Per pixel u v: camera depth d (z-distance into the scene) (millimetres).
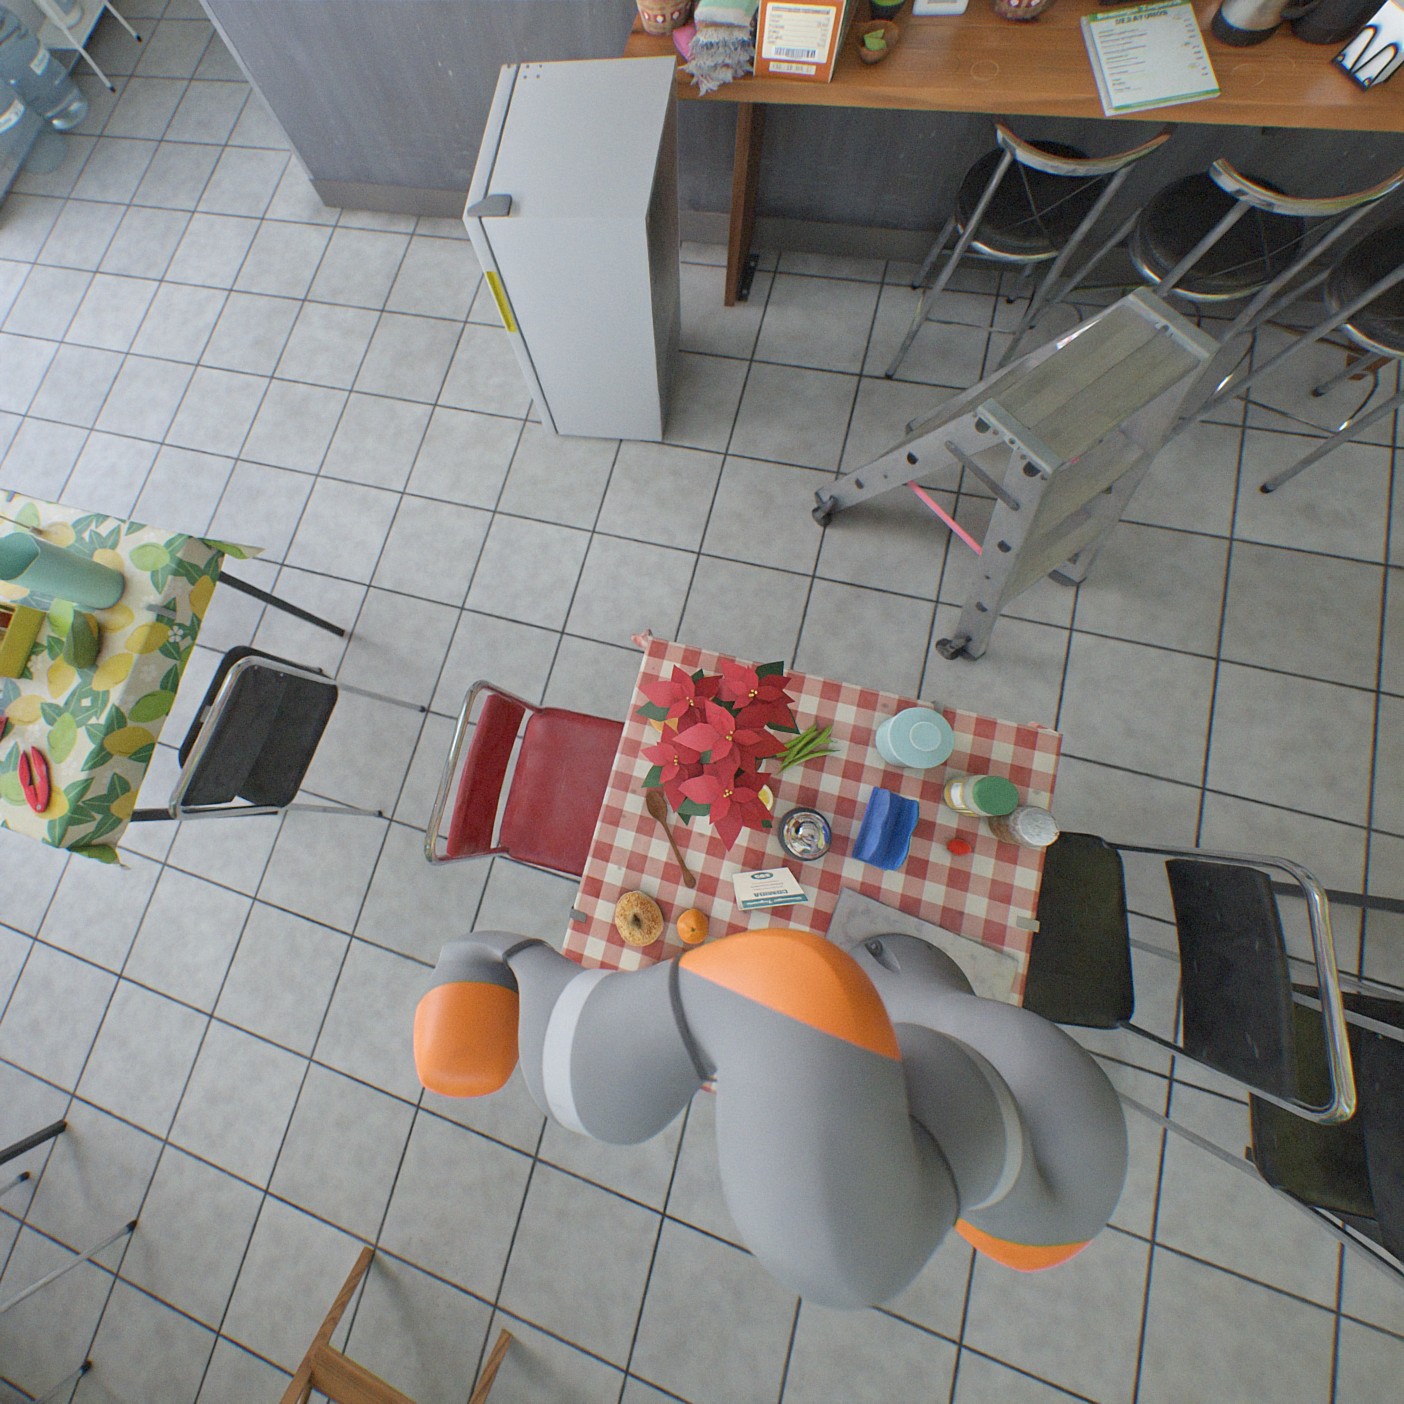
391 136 2198
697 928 1021
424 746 2010
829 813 1073
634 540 2051
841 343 2089
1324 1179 1087
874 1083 381
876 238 2058
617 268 1422
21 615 1385
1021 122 1637
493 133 1403
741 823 854
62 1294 1816
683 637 1953
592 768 1449
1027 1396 1429
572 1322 1601
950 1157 428
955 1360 1463
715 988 455
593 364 1767
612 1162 1666
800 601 1919
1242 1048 932
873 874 1041
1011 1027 641
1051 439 1151
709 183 2039
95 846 1382
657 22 1447
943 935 996
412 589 2143
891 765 1074
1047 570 1544
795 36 1312
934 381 2007
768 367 2113
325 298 2496
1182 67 1234
